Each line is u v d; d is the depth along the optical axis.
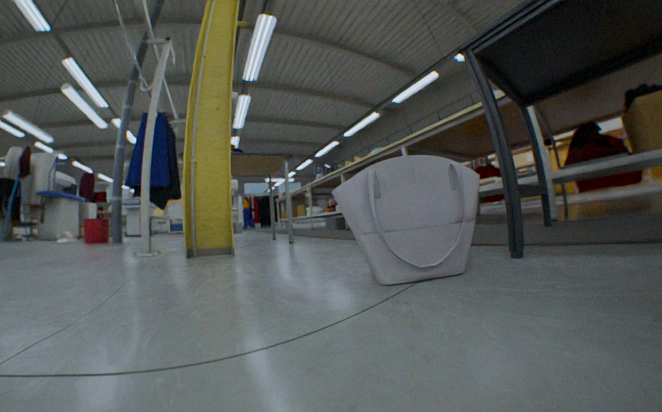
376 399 0.140
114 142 11.786
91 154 13.000
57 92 5.486
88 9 3.265
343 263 0.801
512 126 1.379
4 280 0.333
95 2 3.190
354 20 5.578
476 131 1.575
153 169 2.174
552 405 0.057
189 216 1.237
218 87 1.408
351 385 0.166
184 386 0.163
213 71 1.409
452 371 0.146
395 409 0.122
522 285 0.264
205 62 1.395
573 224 0.527
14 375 0.085
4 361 0.093
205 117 1.350
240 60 7.348
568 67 0.402
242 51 6.862
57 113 7.031
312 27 5.943
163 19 4.553
